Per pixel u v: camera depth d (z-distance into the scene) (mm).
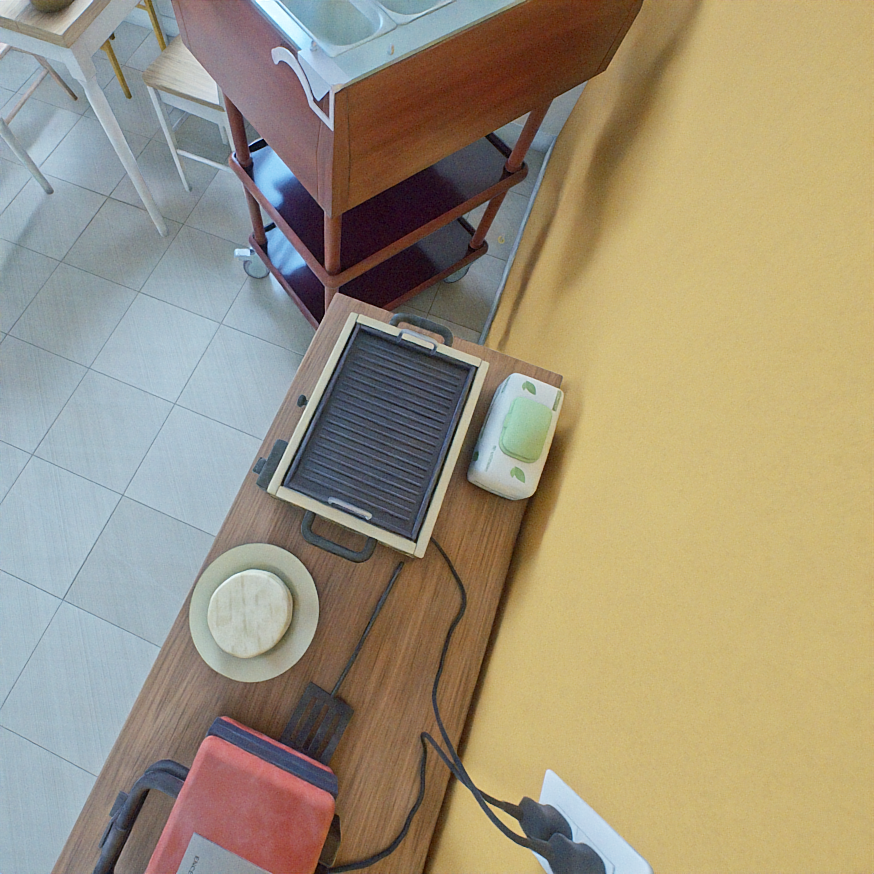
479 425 614
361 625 534
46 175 1877
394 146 765
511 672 474
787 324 301
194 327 1661
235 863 387
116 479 1480
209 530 1433
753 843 202
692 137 567
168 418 1549
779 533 248
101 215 1815
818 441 248
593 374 573
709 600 275
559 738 358
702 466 325
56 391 1575
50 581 1379
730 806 217
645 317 498
